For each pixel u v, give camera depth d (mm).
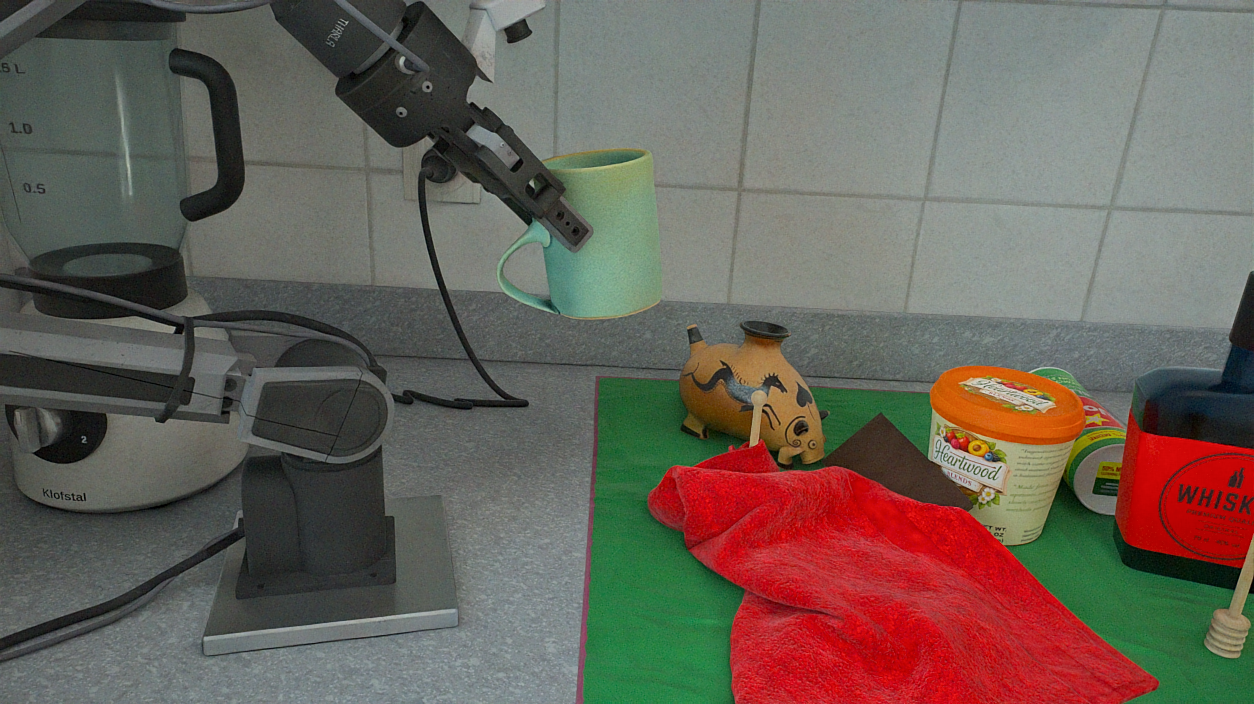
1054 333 1016
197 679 533
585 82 930
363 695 527
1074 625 615
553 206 566
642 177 599
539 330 1015
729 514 659
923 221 981
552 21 909
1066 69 925
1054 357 1026
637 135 949
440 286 875
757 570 613
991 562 656
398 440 832
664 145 952
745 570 617
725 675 557
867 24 910
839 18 907
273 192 971
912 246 991
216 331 726
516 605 613
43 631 560
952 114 941
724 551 633
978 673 546
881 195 972
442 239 989
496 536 691
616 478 784
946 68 925
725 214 979
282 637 558
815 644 563
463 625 590
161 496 692
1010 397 708
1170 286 1007
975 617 590
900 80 929
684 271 1002
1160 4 904
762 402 693
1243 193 971
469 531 695
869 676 552
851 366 1030
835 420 923
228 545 615
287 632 558
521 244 623
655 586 640
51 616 580
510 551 673
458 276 1004
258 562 595
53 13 431
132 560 639
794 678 538
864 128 946
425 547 647
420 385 954
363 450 570
